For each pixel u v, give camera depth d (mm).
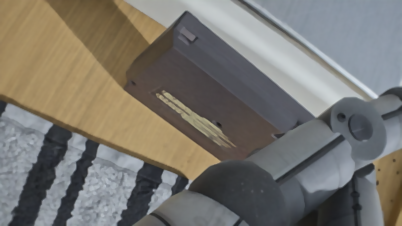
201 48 170
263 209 78
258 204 78
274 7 231
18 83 253
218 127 232
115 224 262
